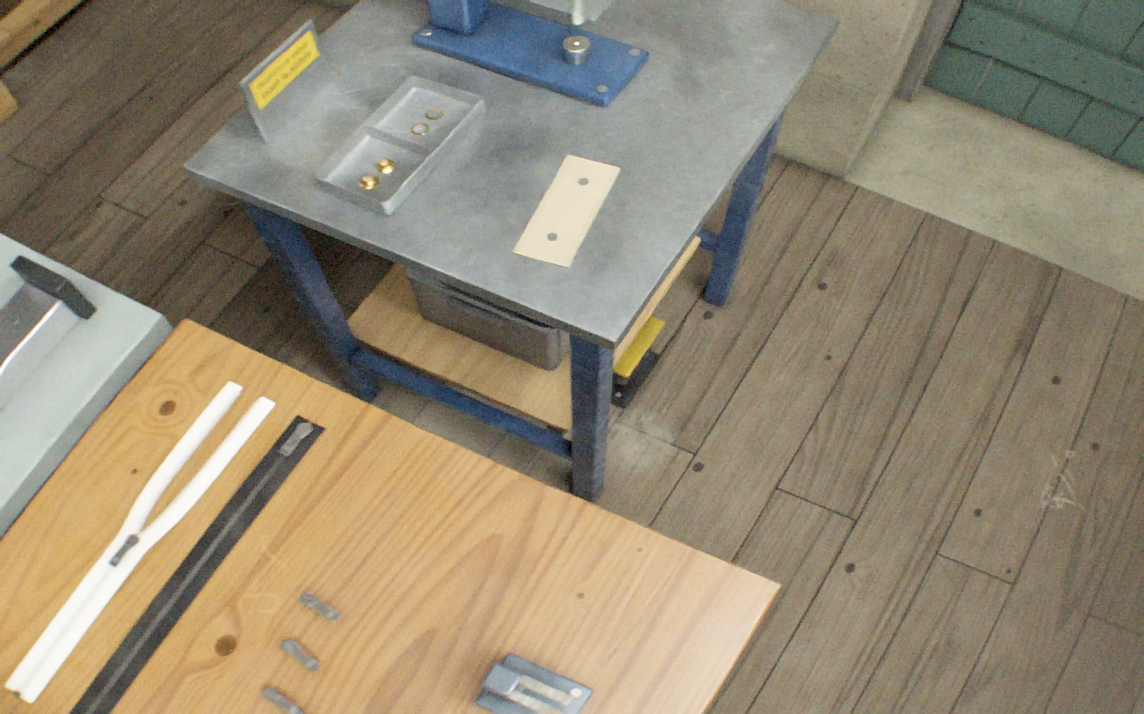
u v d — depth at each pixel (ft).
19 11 7.168
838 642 5.586
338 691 2.709
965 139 7.409
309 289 4.800
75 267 6.791
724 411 6.300
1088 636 5.568
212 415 3.115
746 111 3.913
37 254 3.573
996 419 6.277
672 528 5.929
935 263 6.851
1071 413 6.297
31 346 3.250
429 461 3.058
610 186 3.714
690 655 2.775
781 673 5.500
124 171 7.212
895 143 7.371
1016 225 7.022
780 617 5.663
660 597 2.859
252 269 6.783
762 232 6.956
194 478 3.007
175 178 7.173
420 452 3.072
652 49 4.075
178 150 7.305
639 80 3.987
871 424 6.260
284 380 3.185
